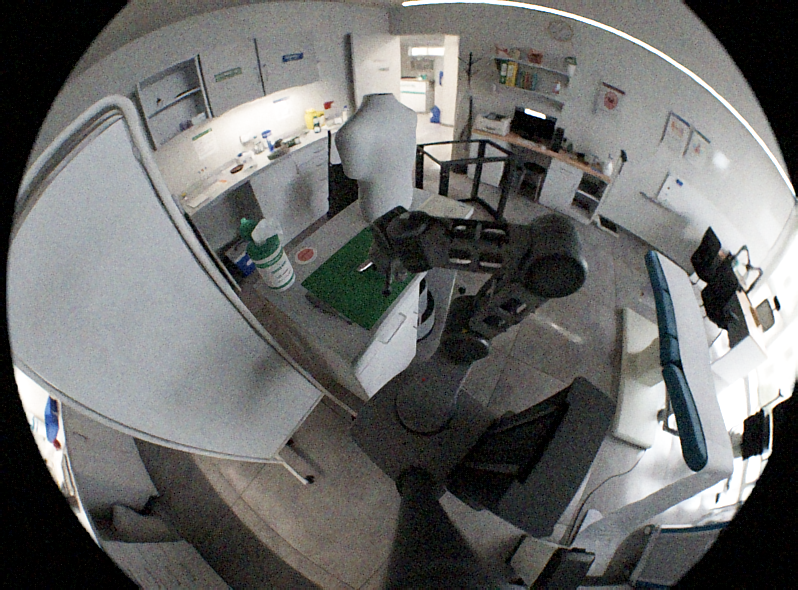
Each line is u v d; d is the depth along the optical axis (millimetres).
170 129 1038
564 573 371
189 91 866
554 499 177
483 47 1938
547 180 2471
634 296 1849
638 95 1256
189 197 1457
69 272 122
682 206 1638
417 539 84
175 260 350
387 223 411
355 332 704
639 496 728
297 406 1004
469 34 1865
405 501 202
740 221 895
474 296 514
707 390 571
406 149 814
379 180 856
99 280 192
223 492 910
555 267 273
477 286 1956
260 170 1596
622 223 2485
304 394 1022
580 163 2119
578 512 820
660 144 1445
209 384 521
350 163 750
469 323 458
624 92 1352
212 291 463
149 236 278
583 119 1960
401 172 881
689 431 421
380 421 551
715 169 957
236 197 1978
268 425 842
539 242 282
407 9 1832
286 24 1223
